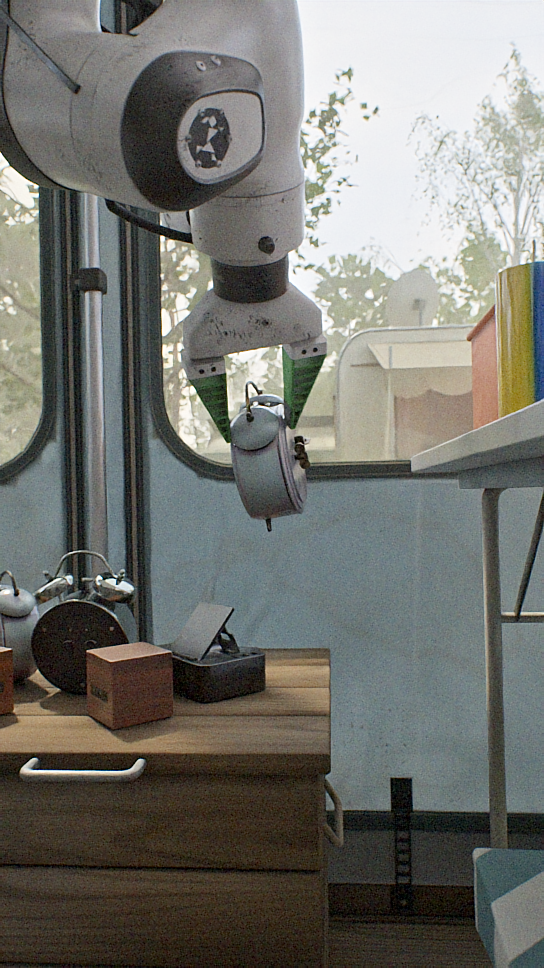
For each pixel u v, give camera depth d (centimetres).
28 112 44.0
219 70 41.1
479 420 88.2
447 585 111.6
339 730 112.6
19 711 77.8
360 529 113.2
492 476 77.5
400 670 111.7
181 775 65.6
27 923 66.7
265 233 51.3
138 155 40.3
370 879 112.5
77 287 116.2
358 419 603.1
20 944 66.7
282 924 64.7
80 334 116.3
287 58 45.4
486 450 50.9
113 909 66.0
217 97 40.8
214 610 87.1
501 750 93.4
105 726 71.9
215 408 63.1
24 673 88.5
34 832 66.7
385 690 111.9
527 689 110.4
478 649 111.1
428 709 111.6
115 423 115.5
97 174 43.1
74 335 116.2
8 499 117.6
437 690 111.4
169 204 43.4
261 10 43.0
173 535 115.0
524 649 110.4
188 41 40.7
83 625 82.5
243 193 49.3
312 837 64.5
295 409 65.9
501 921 33.8
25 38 42.4
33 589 116.9
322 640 113.6
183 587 114.9
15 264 3800.3
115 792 66.1
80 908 66.3
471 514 111.9
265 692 82.9
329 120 997.0
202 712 75.8
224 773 64.1
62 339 116.4
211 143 42.0
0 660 76.4
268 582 114.1
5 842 66.9
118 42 41.0
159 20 41.4
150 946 65.7
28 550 117.3
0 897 66.9
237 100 42.0
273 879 64.8
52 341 116.6
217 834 65.2
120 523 115.3
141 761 63.9
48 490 116.8
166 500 115.1
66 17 45.3
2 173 3484.1
